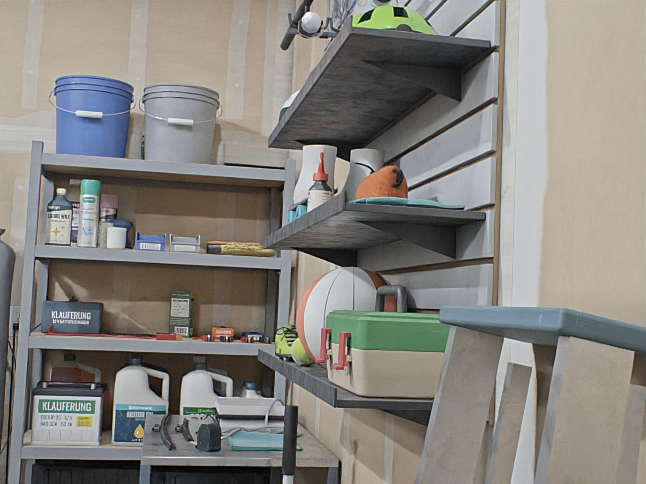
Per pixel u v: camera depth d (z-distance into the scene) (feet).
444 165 4.896
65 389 9.790
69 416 9.776
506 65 4.224
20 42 11.181
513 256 4.006
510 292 4.018
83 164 9.867
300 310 5.327
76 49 11.308
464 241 4.499
